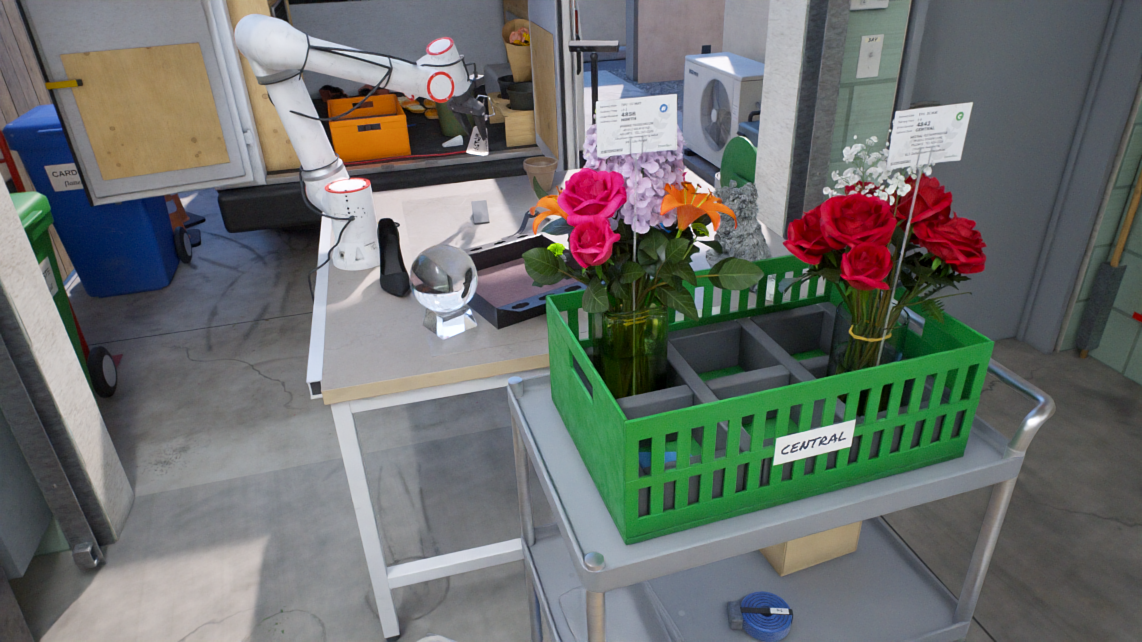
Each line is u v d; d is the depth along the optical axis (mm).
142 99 3013
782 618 1248
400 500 2302
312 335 1675
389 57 1789
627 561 919
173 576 2060
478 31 5059
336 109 4000
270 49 1705
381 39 4920
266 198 3400
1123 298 2725
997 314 2945
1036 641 1791
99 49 2885
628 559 950
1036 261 2870
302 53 1721
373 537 1681
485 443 2539
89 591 2023
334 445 2557
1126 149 2546
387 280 1833
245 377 2964
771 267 1282
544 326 1668
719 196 1841
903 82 2202
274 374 2977
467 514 2238
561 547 1439
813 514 981
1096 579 1948
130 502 2316
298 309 3477
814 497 1039
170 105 3064
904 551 1383
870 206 951
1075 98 2565
